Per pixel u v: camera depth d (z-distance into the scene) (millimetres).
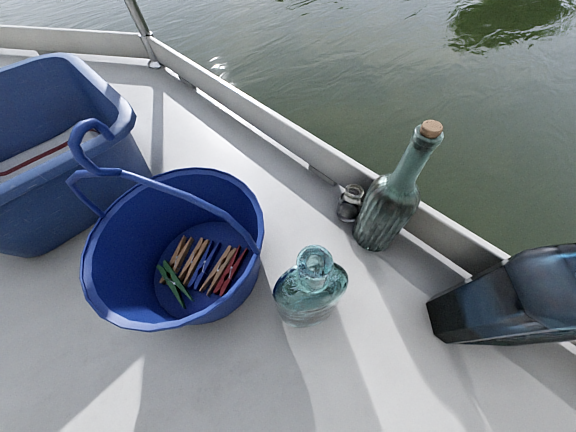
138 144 484
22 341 295
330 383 266
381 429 244
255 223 294
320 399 259
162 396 263
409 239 359
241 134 494
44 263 349
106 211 270
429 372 270
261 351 284
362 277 329
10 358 285
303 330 295
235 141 483
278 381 268
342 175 378
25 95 426
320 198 403
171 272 314
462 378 266
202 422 250
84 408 258
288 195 407
